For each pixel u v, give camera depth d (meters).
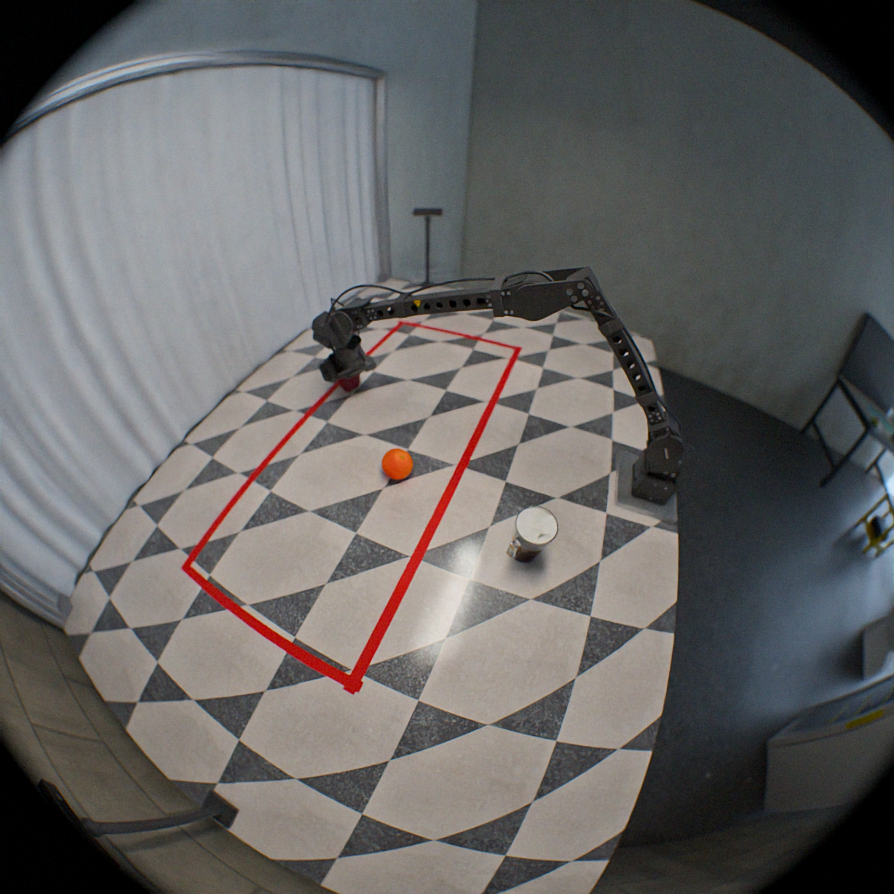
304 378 0.953
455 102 1.398
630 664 0.458
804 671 0.782
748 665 0.919
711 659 0.986
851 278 1.047
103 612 0.394
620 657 0.470
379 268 1.489
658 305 2.165
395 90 0.942
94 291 0.371
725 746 0.673
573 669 0.462
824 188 0.779
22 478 0.267
